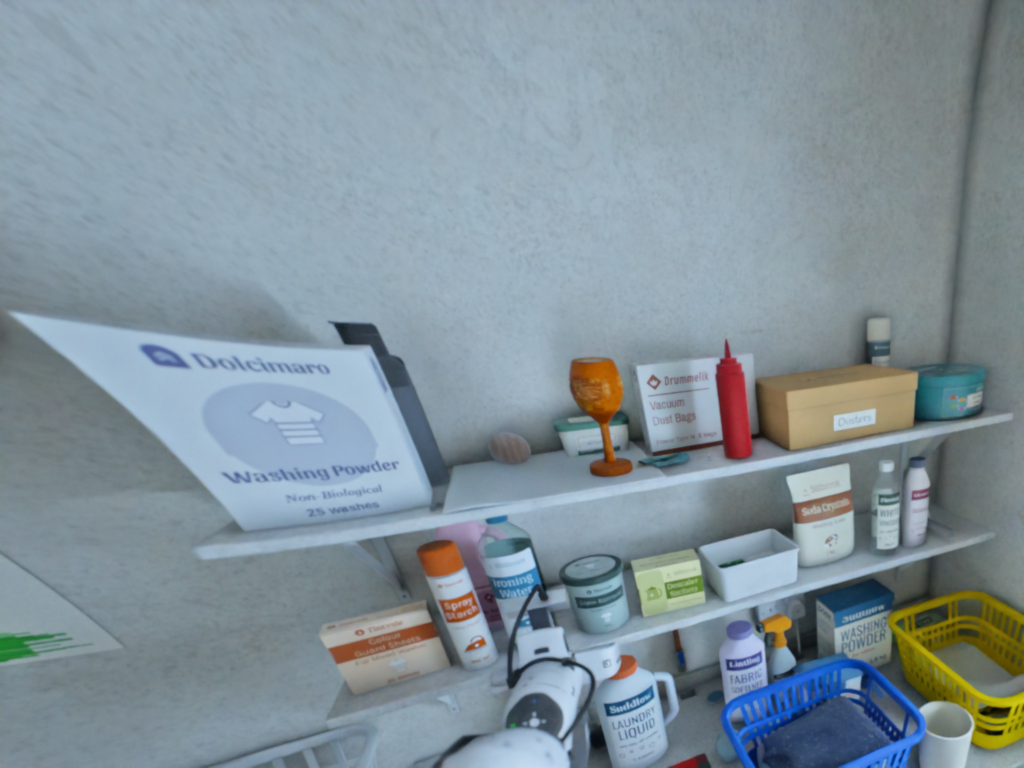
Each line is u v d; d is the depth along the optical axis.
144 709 1.101
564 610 1.187
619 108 1.014
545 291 1.062
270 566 1.065
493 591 0.997
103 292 0.909
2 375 0.921
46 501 0.969
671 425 1.109
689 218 1.117
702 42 1.035
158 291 0.917
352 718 0.936
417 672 1.005
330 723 0.926
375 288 0.971
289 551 1.065
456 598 0.952
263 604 1.085
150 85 0.873
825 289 1.290
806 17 1.090
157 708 1.105
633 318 1.142
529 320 1.069
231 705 1.137
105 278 0.906
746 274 1.203
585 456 1.106
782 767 1.175
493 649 1.031
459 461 1.112
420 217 0.962
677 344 1.198
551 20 0.956
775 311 1.260
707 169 1.099
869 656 1.559
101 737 1.103
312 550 1.076
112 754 1.118
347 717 0.932
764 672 1.391
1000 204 1.262
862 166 1.222
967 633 1.725
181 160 0.890
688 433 1.132
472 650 0.999
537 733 0.587
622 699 1.209
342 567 1.105
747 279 1.208
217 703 1.129
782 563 1.203
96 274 0.904
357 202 0.935
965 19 1.215
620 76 1.002
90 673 1.061
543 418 1.144
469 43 0.932
